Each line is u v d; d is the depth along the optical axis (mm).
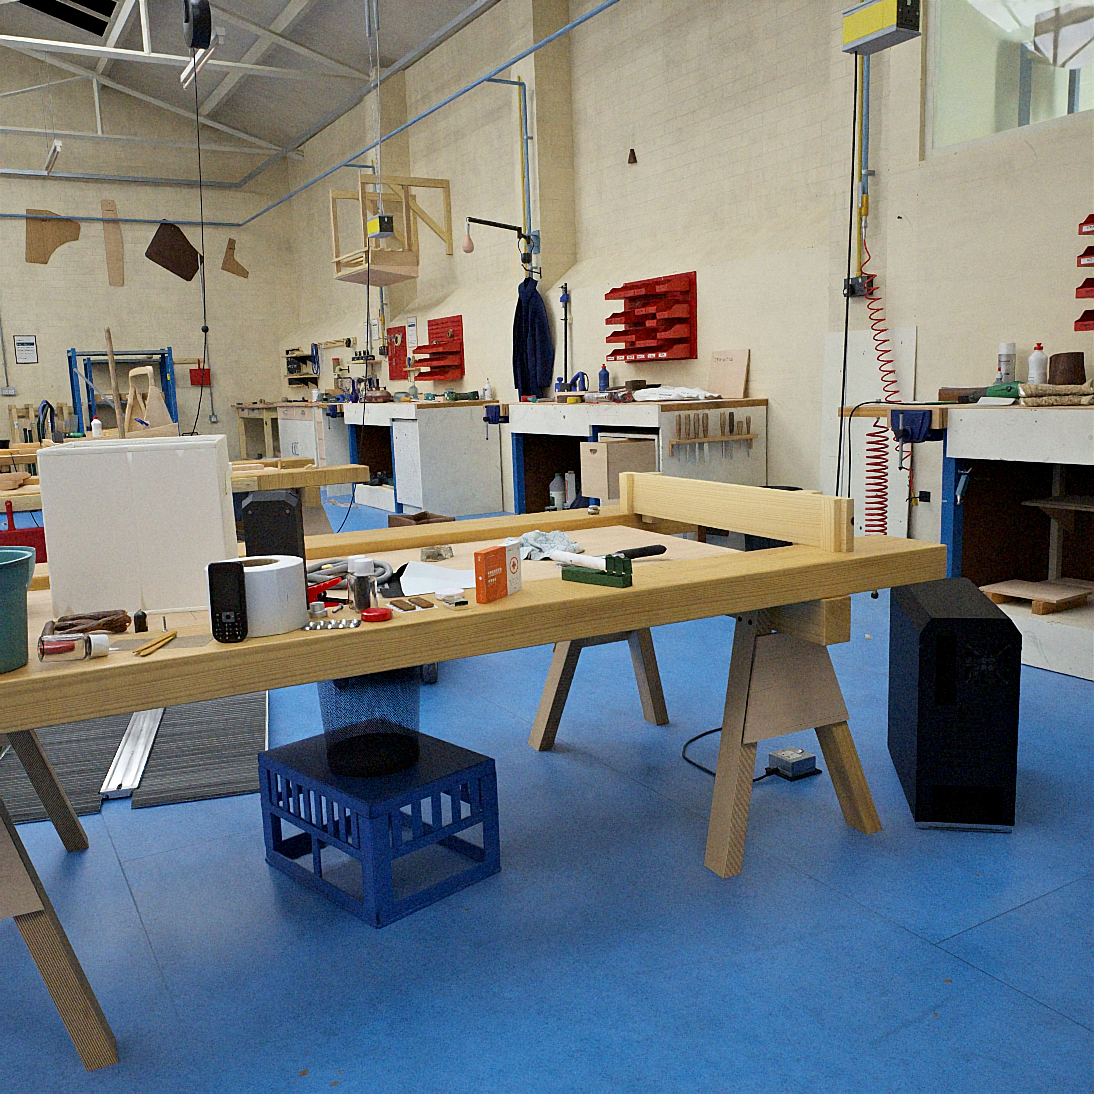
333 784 2041
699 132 6167
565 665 2853
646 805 2498
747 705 2148
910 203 4554
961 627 2219
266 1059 1603
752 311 5512
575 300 7019
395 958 1872
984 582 3902
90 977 1848
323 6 8892
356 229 11237
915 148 4498
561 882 2131
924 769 2286
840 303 4971
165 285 12491
